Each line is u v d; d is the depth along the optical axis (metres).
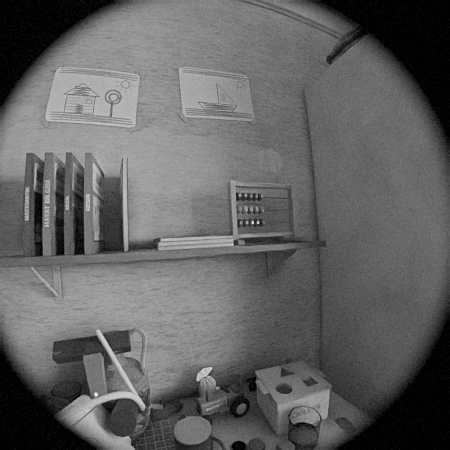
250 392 0.706
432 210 0.491
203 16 0.800
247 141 0.826
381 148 0.622
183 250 0.525
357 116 0.693
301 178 0.899
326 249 0.867
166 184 0.720
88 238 0.470
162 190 0.714
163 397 0.675
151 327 0.679
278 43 0.914
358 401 0.683
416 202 0.533
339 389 0.778
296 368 0.654
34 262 0.420
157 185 0.710
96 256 0.462
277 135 0.873
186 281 0.723
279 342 0.825
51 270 0.596
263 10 0.905
